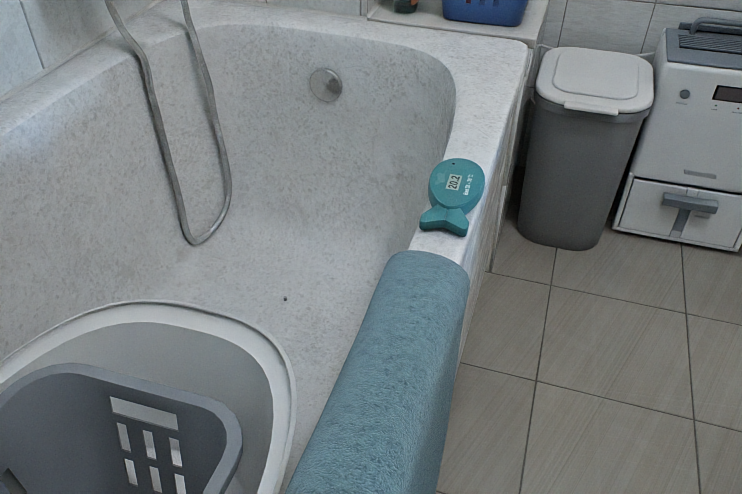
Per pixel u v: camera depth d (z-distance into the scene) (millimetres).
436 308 673
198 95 1321
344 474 528
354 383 602
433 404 623
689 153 1535
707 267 1633
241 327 971
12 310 1024
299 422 1113
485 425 1274
